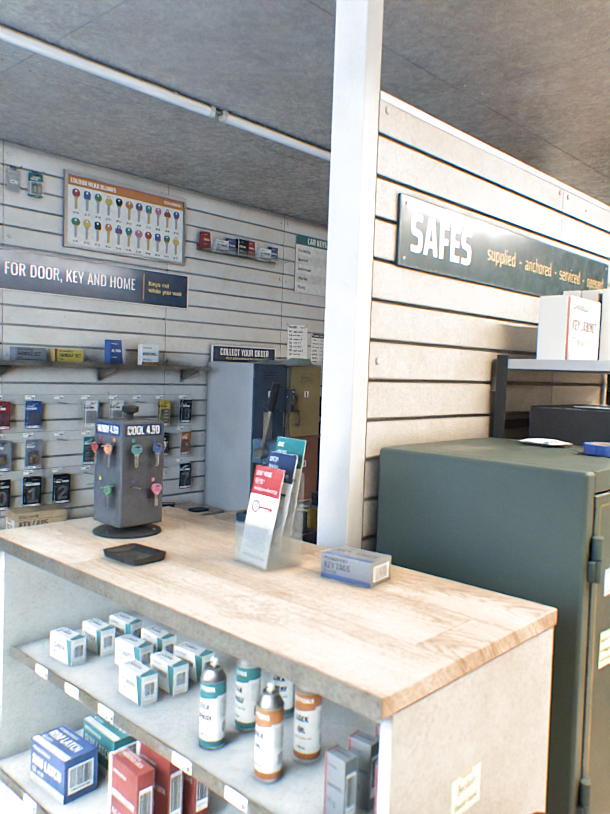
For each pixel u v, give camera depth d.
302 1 2.134
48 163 3.772
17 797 1.685
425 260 1.892
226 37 2.381
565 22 2.213
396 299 1.826
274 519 1.503
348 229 1.720
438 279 1.962
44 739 1.704
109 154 3.753
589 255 2.698
